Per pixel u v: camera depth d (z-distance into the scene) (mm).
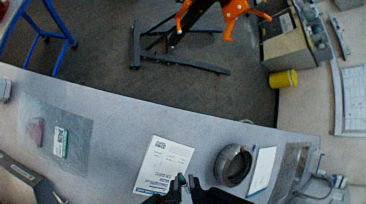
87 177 196
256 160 398
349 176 473
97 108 220
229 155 296
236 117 1564
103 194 205
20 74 127
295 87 1683
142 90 1122
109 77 1003
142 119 257
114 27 1018
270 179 459
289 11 1351
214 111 1425
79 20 853
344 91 812
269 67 1918
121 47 1051
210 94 1414
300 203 561
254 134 398
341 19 695
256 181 395
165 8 1245
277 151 477
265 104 1867
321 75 1233
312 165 762
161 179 262
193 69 1344
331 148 906
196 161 303
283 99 1880
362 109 525
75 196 173
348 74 766
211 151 322
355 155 500
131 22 1088
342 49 759
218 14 1571
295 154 605
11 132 104
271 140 450
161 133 272
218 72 1319
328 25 988
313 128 1265
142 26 1135
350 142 637
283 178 540
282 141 499
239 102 1599
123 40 1058
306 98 1466
